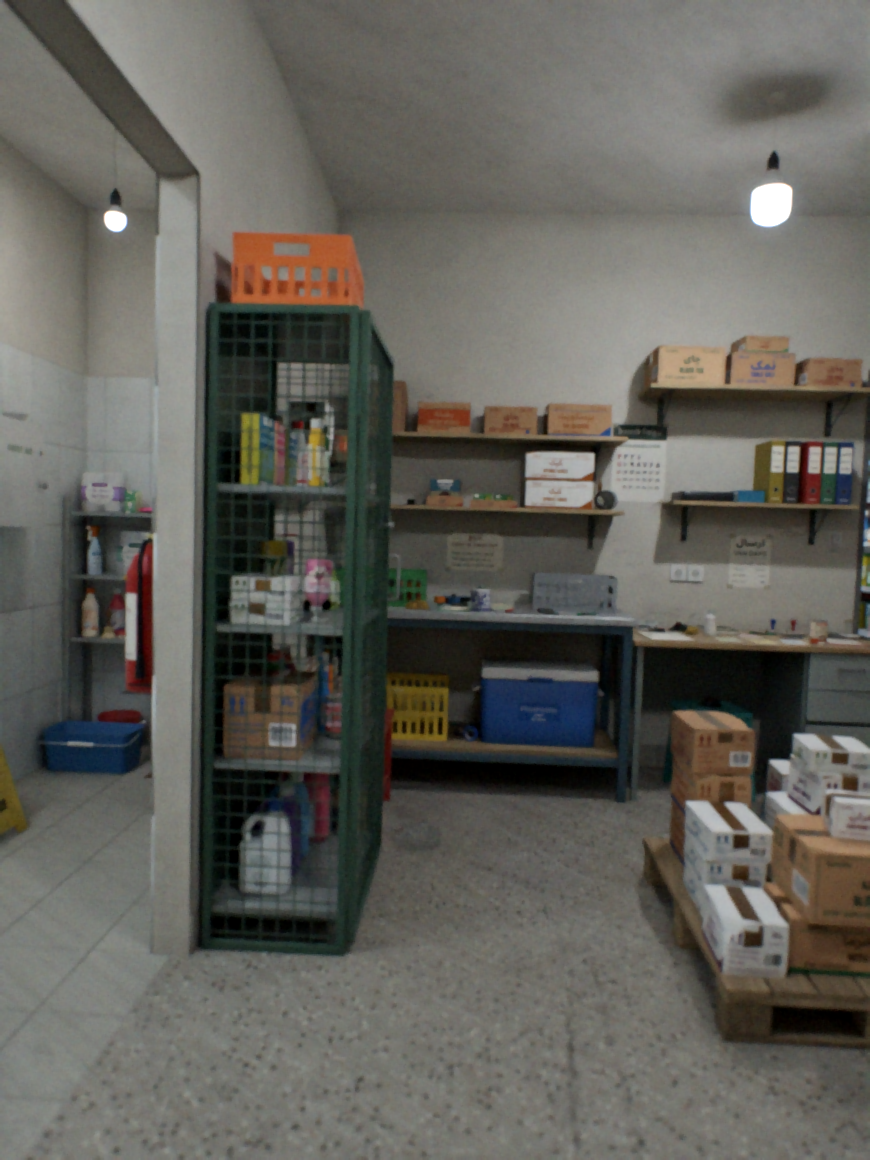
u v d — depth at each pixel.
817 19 2.616
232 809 2.650
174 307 2.241
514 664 4.031
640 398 4.293
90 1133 1.657
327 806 2.917
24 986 2.171
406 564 4.409
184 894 2.341
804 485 4.054
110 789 3.781
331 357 2.870
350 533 2.294
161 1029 2.004
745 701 4.310
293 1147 1.636
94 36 1.615
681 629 4.171
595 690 3.899
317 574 2.410
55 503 4.144
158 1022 2.031
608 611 3.967
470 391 4.336
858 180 3.770
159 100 1.925
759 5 2.556
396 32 2.751
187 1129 1.676
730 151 3.525
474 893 2.807
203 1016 2.061
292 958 2.350
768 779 2.893
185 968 2.281
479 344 4.319
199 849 2.393
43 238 3.950
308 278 2.291
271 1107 1.746
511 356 4.314
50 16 1.541
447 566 4.396
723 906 2.150
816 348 4.232
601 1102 1.792
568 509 4.051
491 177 3.854
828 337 4.226
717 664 4.306
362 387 2.278
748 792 2.616
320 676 2.737
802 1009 2.170
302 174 3.442
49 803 3.570
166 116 1.969
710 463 4.295
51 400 4.073
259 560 2.883
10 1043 1.933
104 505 4.333
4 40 2.864
